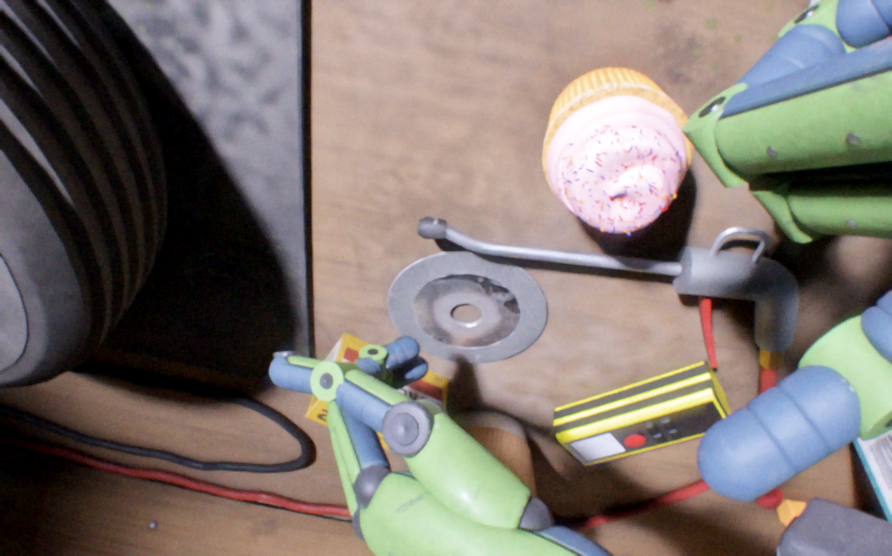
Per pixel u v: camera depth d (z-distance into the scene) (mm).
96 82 202
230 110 248
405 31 219
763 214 261
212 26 220
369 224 295
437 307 332
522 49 219
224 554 562
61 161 189
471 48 221
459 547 173
